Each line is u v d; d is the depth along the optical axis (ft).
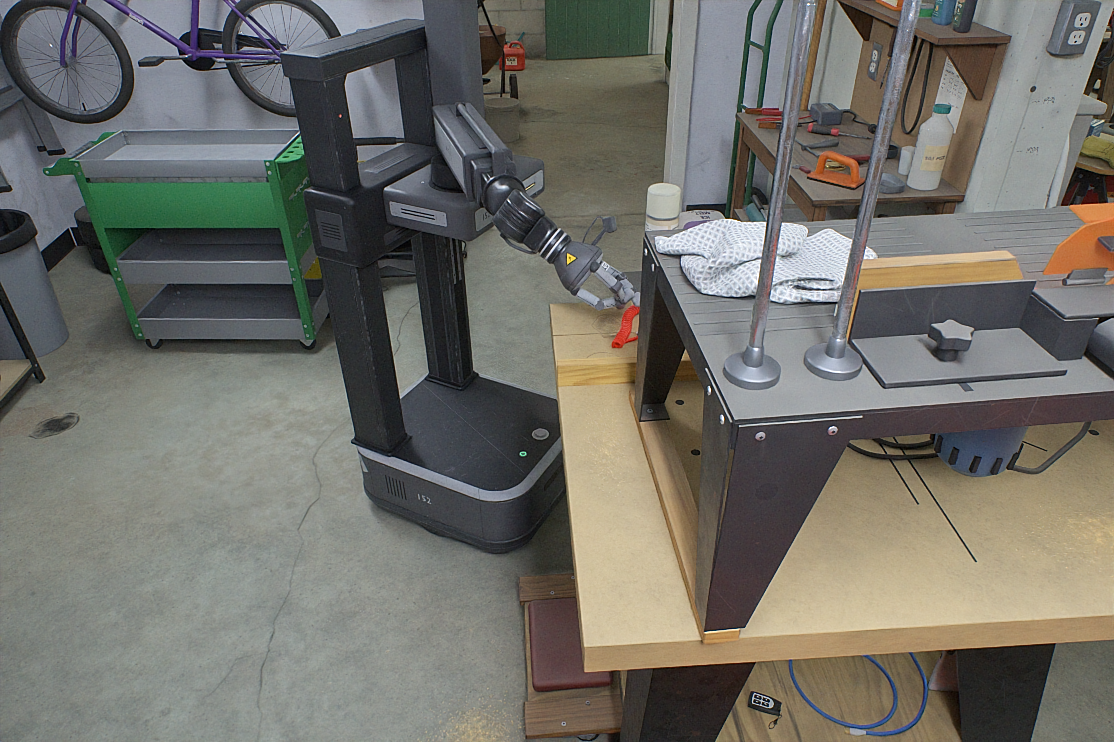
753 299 2.753
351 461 8.200
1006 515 3.221
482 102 6.240
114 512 7.612
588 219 13.454
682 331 2.720
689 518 3.146
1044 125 6.700
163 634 6.413
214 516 7.547
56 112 10.701
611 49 23.654
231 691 5.968
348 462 8.187
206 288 10.706
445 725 5.711
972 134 7.012
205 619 6.533
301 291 9.402
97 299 11.274
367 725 5.720
